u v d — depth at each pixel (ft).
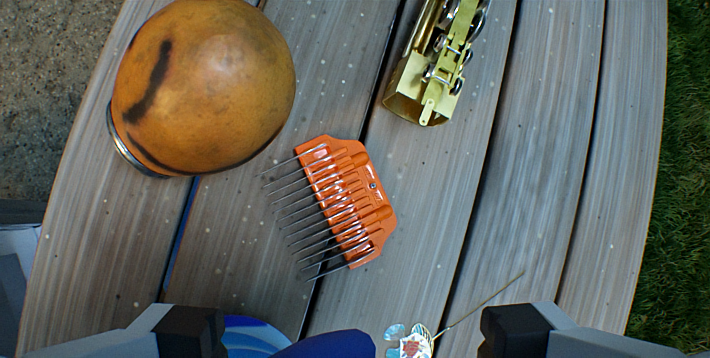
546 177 1.076
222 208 0.903
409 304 0.974
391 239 0.976
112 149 0.862
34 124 2.930
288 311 0.915
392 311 0.964
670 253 4.054
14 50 2.918
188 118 0.648
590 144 1.136
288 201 0.934
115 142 0.727
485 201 1.032
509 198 1.047
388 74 1.006
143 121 0.660
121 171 0.863
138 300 0.850
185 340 0.264
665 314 3.972
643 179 1.160
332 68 0.977
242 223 0.910
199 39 0.630
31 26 2.962
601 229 1.109
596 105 1.152
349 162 0.930
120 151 0.730
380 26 1.010
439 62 0.846
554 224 1.072
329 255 0.923
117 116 0.704
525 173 1.063
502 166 1.050
